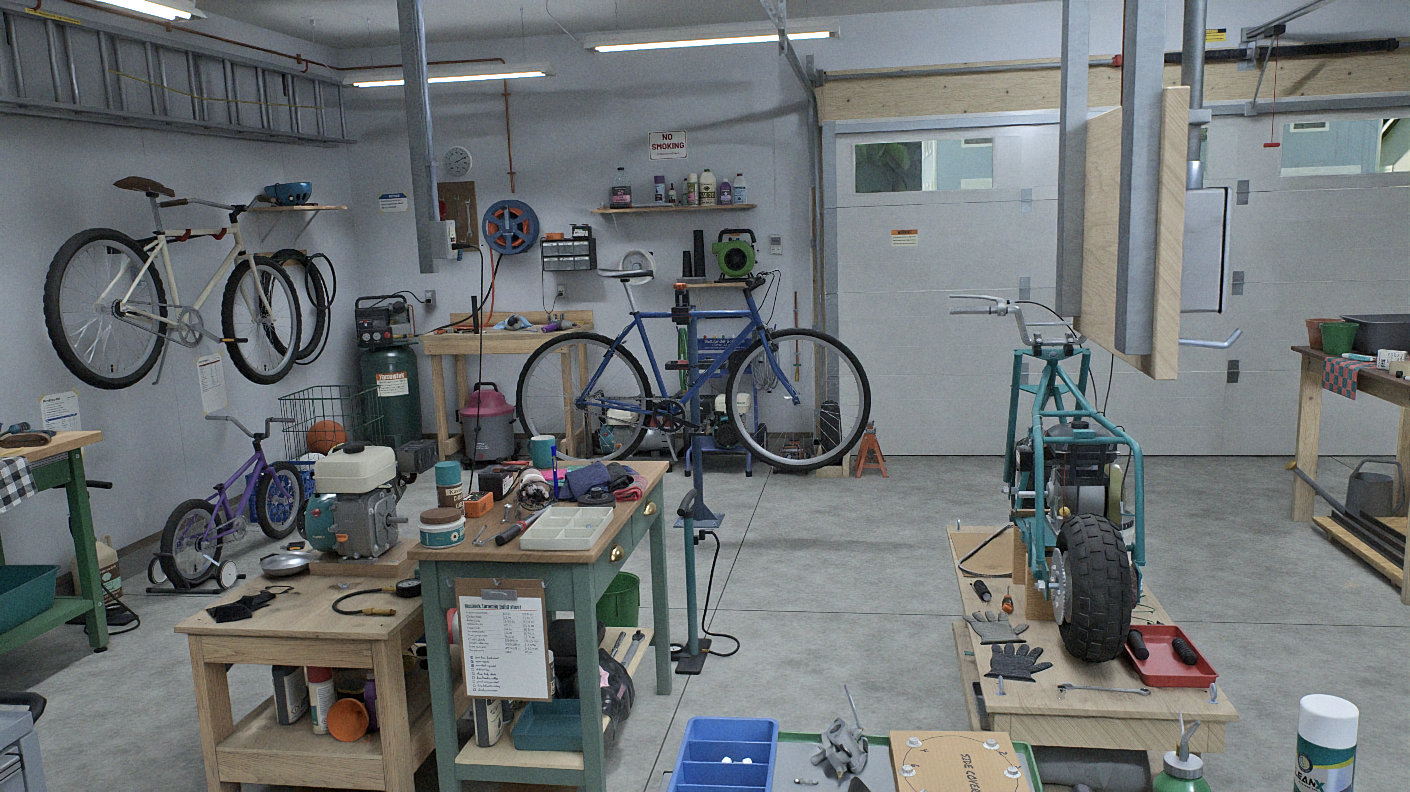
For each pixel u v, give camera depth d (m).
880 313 6.576
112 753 3.256
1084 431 2.637
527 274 6.952
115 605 4.472
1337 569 4.435
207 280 5.524
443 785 2.705
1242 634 3.819
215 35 5.607
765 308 6.740
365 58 6.857
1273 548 4.725
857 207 6.479
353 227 7.075
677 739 3.211
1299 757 1.262
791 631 4.000
